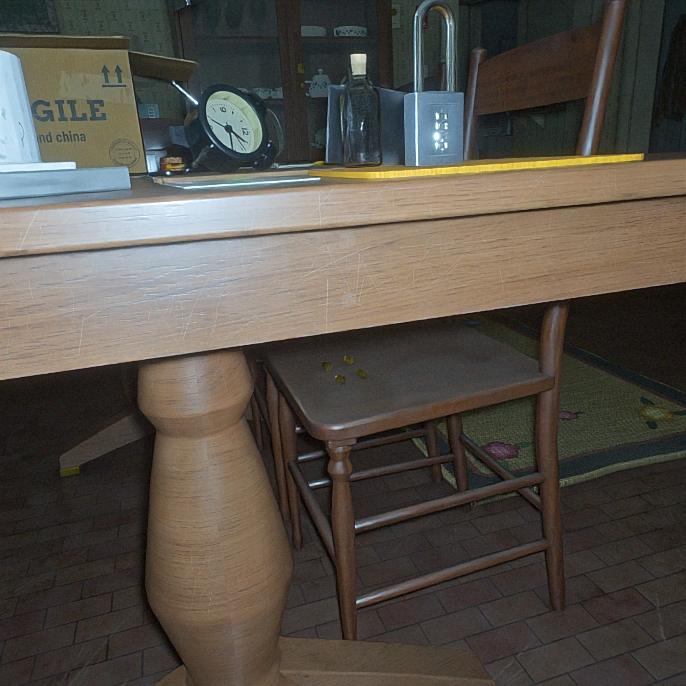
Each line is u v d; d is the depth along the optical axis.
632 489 1.362
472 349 0.998
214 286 0.382
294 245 0.391
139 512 1.381
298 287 0.399
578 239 0.459
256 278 0.389
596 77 0.761
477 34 5.522
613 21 0.740
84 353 0.369
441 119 0.466
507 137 7.121
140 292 0.369
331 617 1.033
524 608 1.029
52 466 1.623
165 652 0.981
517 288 0.454
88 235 0.305
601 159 0.424
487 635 0.977
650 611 1.010
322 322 0.412
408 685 0.773
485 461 1.146
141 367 0.564
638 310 2.791
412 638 0.979
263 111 0.735
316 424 0.752
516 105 0.965
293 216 0.335
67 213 0.299
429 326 1.145
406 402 0.798
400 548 1.202
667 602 1.028
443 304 0.438
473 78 1.046
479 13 5.473
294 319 0.405
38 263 0.347
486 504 1.334
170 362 0.543
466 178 0.362
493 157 7.137
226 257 0.379
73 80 1.225
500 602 1.046
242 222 0.327
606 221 0.462
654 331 2.473
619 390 1.887
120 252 0.359
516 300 0.457
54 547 1.272
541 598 1.050
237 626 0.604
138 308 0.371
